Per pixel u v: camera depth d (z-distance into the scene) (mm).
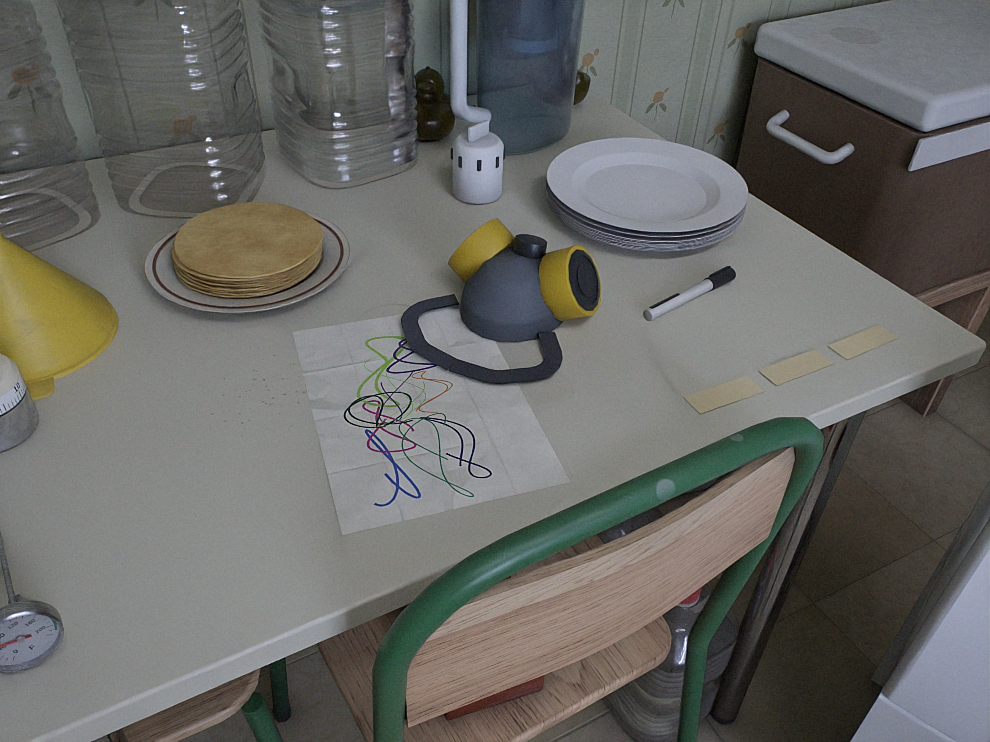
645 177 996
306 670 1339
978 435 1814
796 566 1046
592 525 511
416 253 897
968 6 1480
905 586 1504
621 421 706
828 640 1414
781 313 834
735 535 662
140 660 525
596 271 809
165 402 705
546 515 624
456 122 1159
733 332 808
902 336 811
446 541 602
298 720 1276
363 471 651
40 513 611
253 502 624
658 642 881
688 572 639
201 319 795
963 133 1227
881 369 771
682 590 653
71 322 732
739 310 836
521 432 690
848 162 1311
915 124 1194
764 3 1423
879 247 1328
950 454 1766
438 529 611
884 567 1535
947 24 1402
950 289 1495
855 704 1329
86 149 1038
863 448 1770
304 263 816
